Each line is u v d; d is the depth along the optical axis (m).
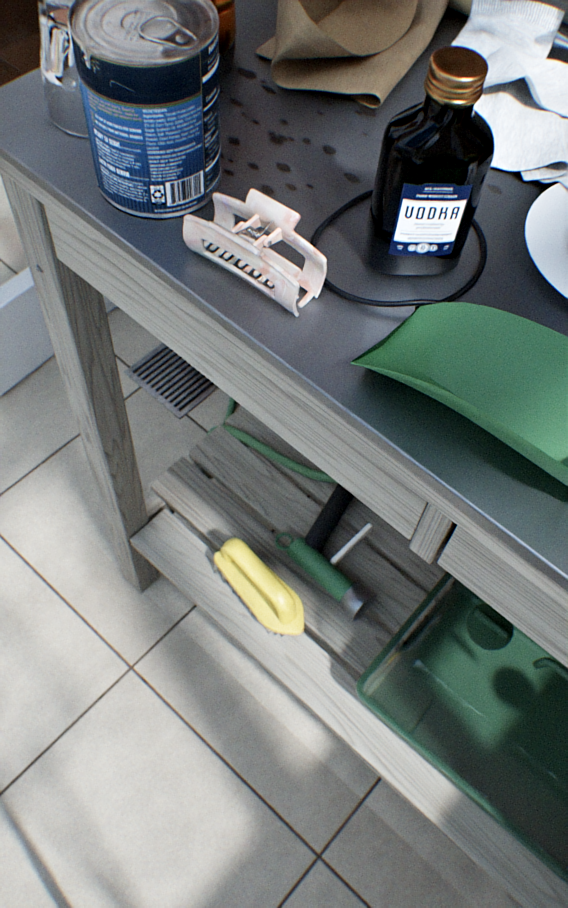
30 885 1.096
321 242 0.533
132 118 0.469
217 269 0.514
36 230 0.654
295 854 1.138
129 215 0.535
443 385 0.472
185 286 0.504
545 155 0.576
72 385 0.855
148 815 1.153
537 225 0.533
